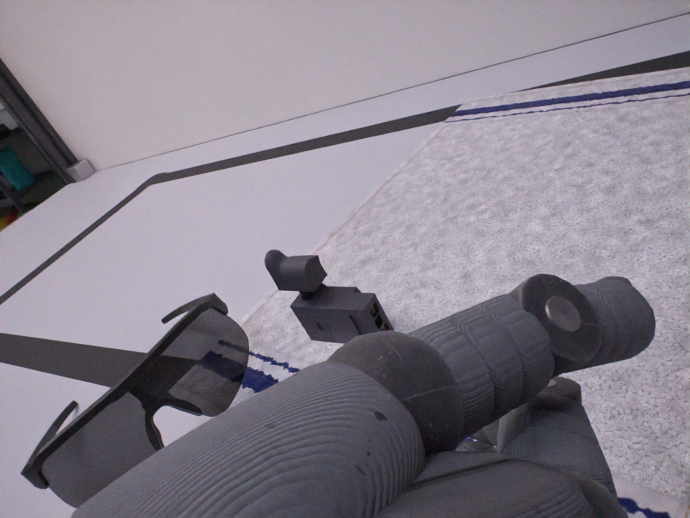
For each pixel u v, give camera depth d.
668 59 0.468
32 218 1.113
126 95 1.010
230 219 0.613
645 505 0.191
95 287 0.623
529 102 0.510
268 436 0.058
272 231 0.536
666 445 0.205
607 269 0.292
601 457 0.080
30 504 0.350
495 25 0.621
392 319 0.336
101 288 0.612
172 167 0.944
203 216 0.662
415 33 0.672
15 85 1.140
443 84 0.675
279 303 0.410
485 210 0.391
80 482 0.301
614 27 0.567
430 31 0.661
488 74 0.634
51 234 0.928
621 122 0.409
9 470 0.392
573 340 0.090
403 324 0.328
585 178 0.370
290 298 0.409
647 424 0.214
